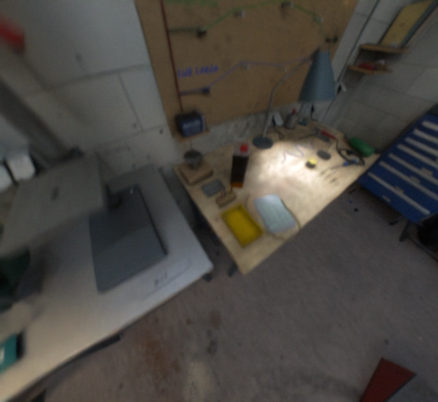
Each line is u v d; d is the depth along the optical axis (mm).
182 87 481
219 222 544
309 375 744
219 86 551
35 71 279
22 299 317
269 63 588
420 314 884
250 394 705
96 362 773
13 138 328
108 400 673
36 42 254
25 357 253
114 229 418
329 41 636
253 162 757
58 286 343
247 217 552
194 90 506
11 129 316
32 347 263
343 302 977
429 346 780
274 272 1126
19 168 329
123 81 394
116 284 340
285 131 966
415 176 1005
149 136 563
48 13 240
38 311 305
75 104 365
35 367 245
